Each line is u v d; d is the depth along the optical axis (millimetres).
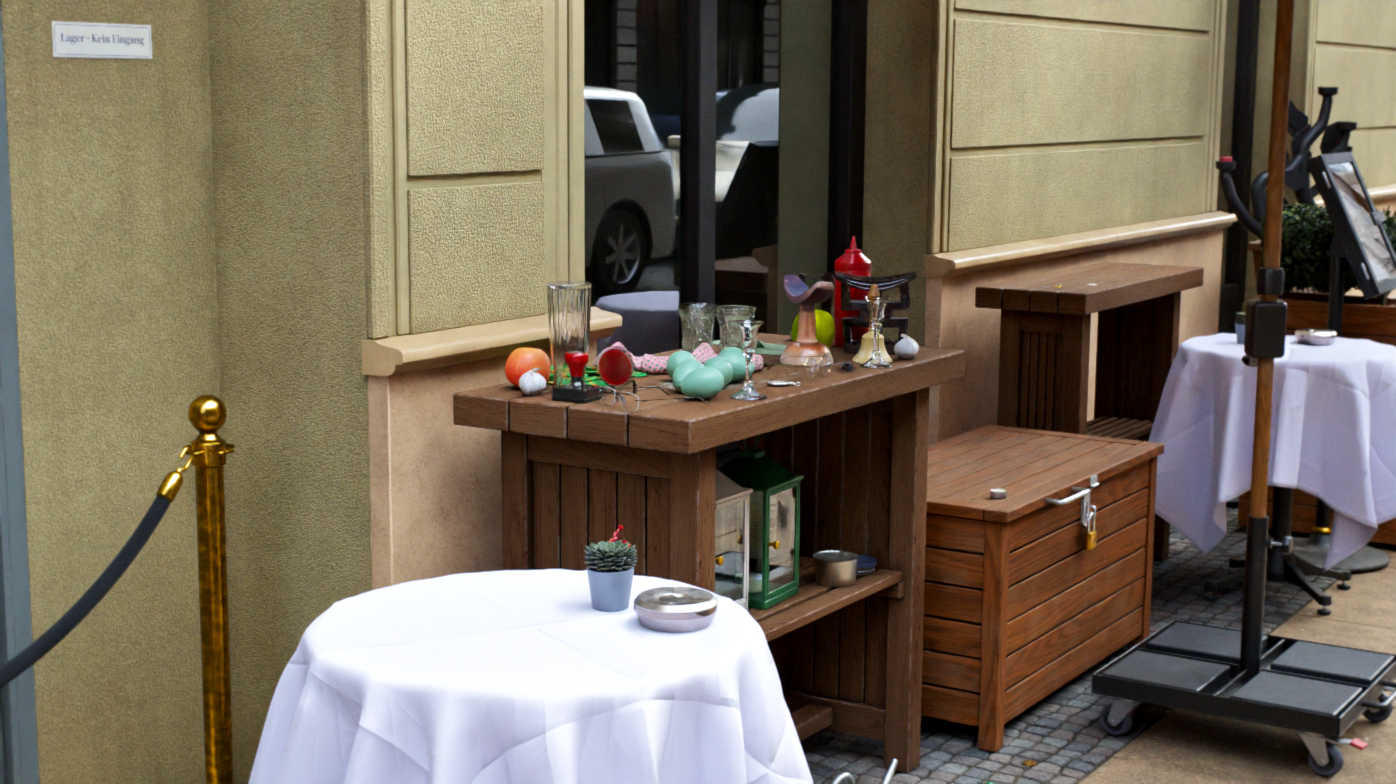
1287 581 5710
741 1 5992
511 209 3806
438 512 3659
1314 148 8567
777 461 4342
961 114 5490
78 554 3490
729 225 6122
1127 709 4457
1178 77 6988
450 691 2389
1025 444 5095
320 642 2584
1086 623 4805
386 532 3557
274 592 3734
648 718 2410
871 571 4154
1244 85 8435
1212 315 7482
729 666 2523
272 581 3733
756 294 6101
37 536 3410
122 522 3569
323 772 2524
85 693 3533
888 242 5492
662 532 3476
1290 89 8420
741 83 6031
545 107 3882
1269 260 4370
